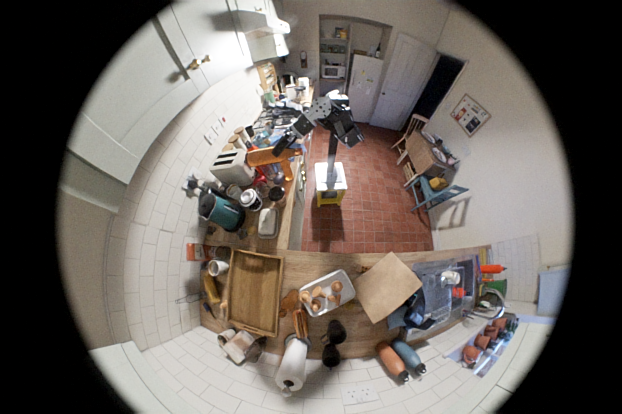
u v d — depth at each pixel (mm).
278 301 467
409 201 1605
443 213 1228
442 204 1243
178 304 331
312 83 1271
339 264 540
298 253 560
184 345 227
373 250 1421
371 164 1811
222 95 459
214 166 509
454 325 359
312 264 544
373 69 999
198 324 414
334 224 1531
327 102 216
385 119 1944
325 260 547
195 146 429
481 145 468
